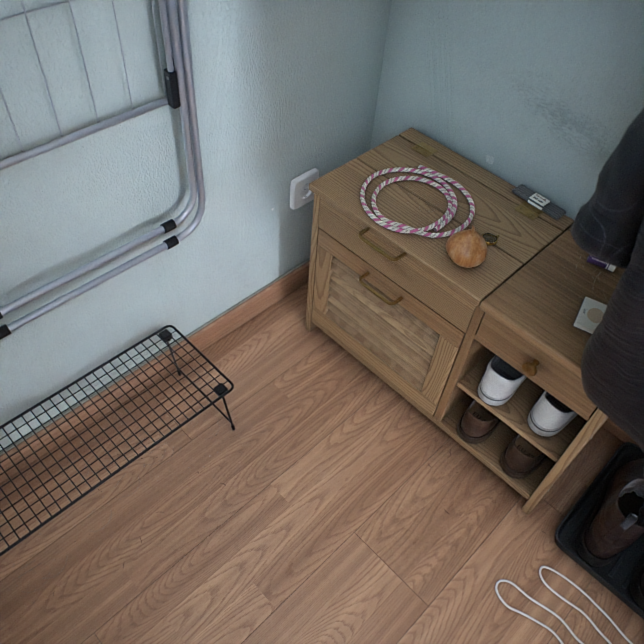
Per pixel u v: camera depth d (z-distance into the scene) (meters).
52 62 0.825
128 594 1.116
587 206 0.700
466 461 1.337
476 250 1.038
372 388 1.446
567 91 1.079
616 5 0.953
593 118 1.071
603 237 0.672
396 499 1.269
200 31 0.963
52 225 0.977
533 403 1.201
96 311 1.162
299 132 1.283
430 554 1.199
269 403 1.401
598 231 0.674
